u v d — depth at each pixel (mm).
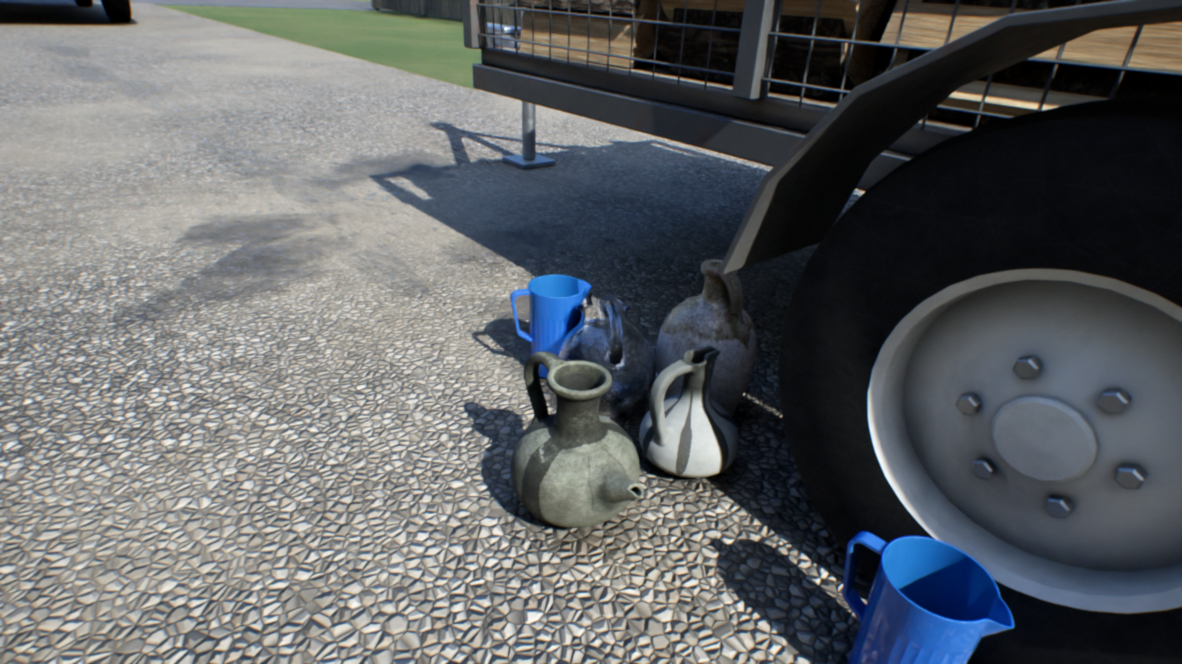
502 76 1448
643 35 1243
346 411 1108
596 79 1248
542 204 2220
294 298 1482
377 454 1012
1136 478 562
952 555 657
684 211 2232
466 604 776
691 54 1156
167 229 1828
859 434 751
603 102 1222
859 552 792
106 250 1673
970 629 578
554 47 1281
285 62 5347
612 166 2752
